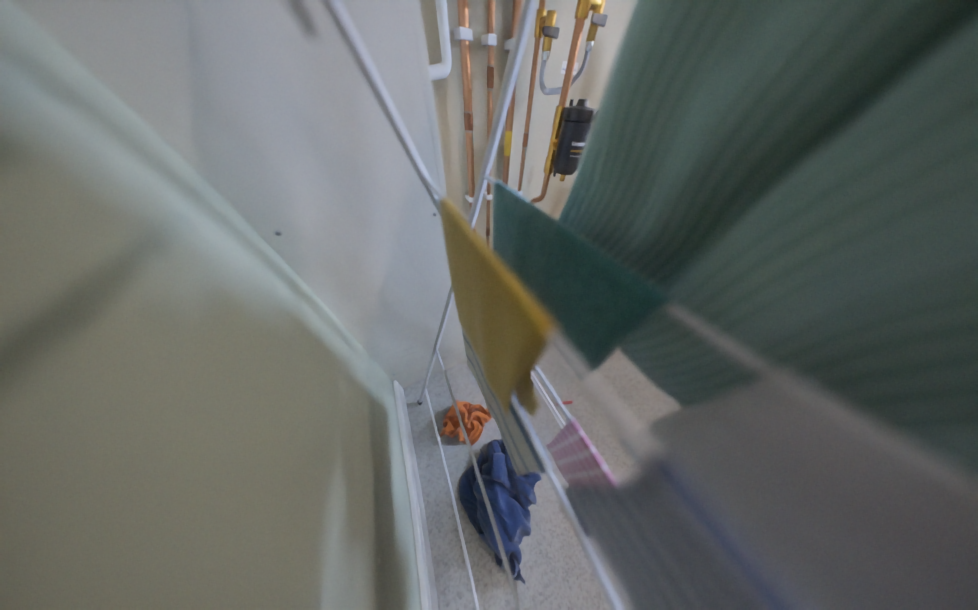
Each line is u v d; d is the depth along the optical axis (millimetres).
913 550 95
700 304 157
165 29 215
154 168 223
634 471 714
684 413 167
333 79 262
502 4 483
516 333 149
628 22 171
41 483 121
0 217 140
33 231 146
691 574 76
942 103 90
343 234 373
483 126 608
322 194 325
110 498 135
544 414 813
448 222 229
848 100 119
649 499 82
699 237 187
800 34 117
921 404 116
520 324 139
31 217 148
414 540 517
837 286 117
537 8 512
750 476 128
